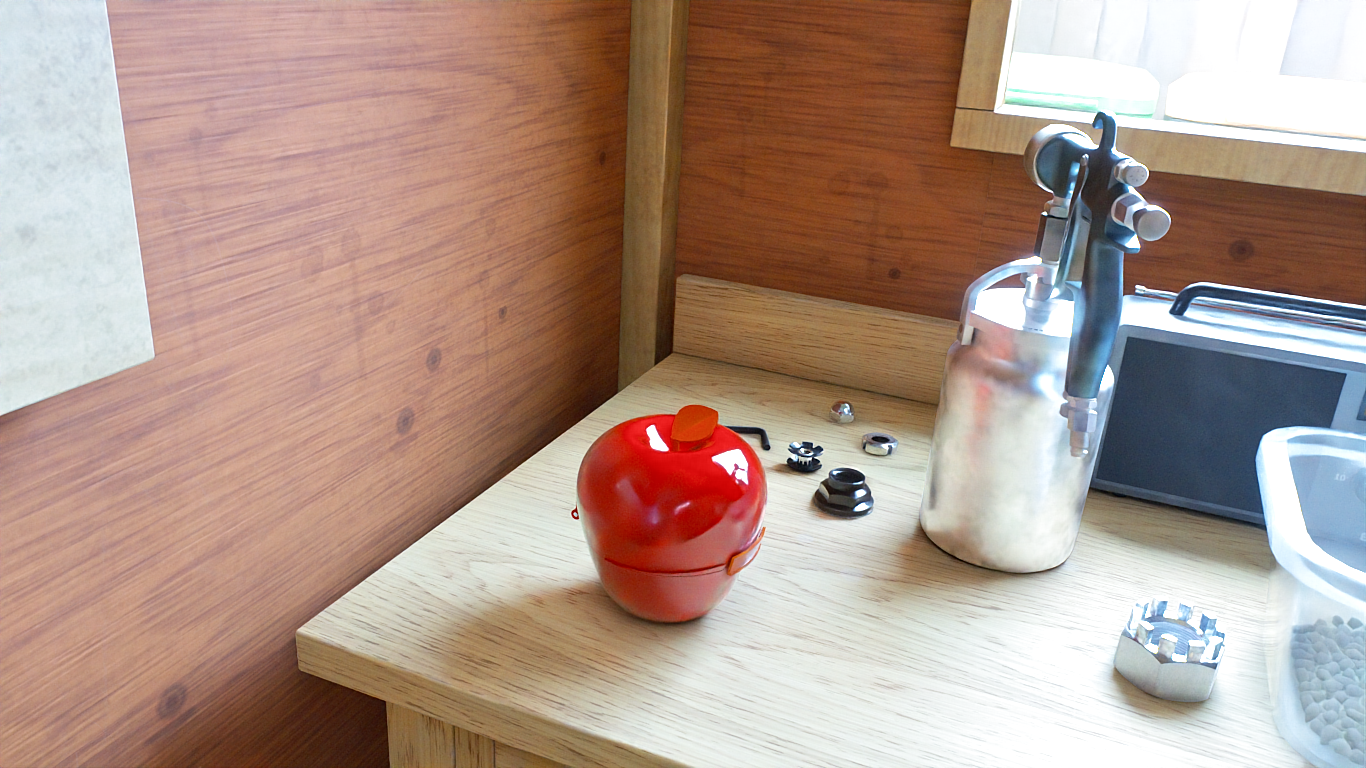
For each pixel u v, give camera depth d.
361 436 0.673
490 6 0.710
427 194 0.687
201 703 0.589
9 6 0.377
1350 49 2.383
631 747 0.485
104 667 0.522
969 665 0.556
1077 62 2.193
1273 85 1.978
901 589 0.620
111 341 0.444
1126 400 0.715
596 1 0.840
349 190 0.617
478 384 0.790
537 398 0.880
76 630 0.502
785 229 0.946
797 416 0.846
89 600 0.506
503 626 0.564
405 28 0.635
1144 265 0.839
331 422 0.644
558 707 0.507
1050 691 0.540
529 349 0.851
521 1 0.743
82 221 0.420
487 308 0.781
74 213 0.416
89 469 0.491
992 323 0.604
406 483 0.729
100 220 0.427
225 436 0.566
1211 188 0.803
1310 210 0.783
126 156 0.433
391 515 0.721
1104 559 0.666
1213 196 0.805
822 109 0.898
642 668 0.538
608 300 0.969
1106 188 0.529
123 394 0.500
